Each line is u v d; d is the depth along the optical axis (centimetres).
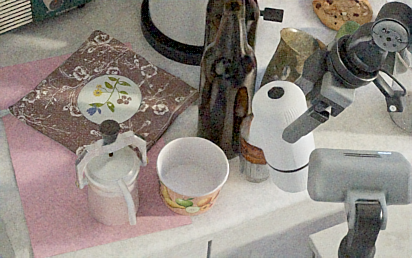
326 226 155.7
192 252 144.2
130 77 148.6
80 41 154.0
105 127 122.7
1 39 153.7
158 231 134.5
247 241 148.6
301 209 148.0
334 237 138.4
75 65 149.3
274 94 115.9
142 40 154.6
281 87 116.3
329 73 109.4
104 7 158.5
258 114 116.2
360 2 158.7
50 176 138.7
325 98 109.4
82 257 131.7
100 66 149.6
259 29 156.9
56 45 153.4
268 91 116.4
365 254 91.0
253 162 135.4
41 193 137.0
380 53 105.4
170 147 136.0
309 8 160.0
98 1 159.2
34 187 137.5
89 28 155.7
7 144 142.0
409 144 144.6
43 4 152.1
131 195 131.1
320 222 153.8
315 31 157.1
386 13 103.0
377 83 109.8
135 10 158.3
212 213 136.5
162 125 143.5
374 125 146.5
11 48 152.7
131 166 127.8
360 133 145.5
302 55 137.2
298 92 116.3
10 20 150.5
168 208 136.4
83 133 142.1
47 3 150.4
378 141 144.8
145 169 140.0
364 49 105.9
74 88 146.8
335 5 158.0
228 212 136.7
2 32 151.4
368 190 89.9
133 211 126.5
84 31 155.3
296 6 160.2
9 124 143.8
